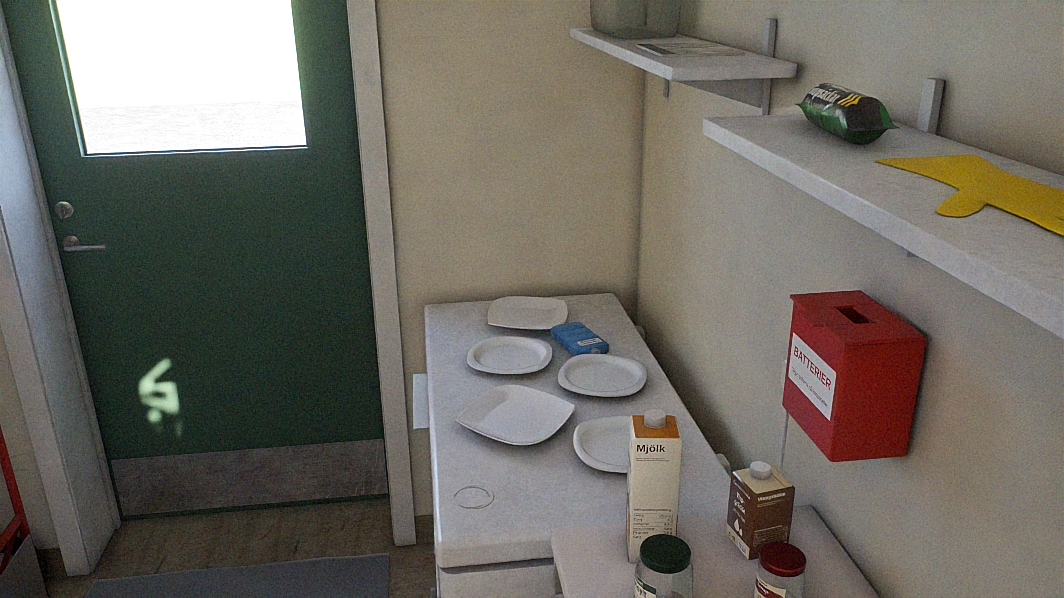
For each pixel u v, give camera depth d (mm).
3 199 2228
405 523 2715
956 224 661
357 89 2205
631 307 2551
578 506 1510
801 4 1356
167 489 2855
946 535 1053
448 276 2441
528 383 1955
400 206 2348
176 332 2658
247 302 2651
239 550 2736
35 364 2367
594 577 1262
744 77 1345
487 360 2055
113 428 2750
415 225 2373
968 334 986
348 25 2391
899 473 1152
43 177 2438
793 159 884
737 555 1303
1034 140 861
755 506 1253
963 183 767
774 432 1569
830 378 1089
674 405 1848
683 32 1954
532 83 2270
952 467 1032
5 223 2231
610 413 1820
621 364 2013
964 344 995
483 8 2185
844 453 1102
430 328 2260
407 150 2294
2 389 2397
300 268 2633
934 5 1012
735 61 1387
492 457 1665
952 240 624
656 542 1161
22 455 2478
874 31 1147
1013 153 893
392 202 2341
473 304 2415
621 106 2324
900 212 694
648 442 1208
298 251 2612
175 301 2621
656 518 1255
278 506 2934
